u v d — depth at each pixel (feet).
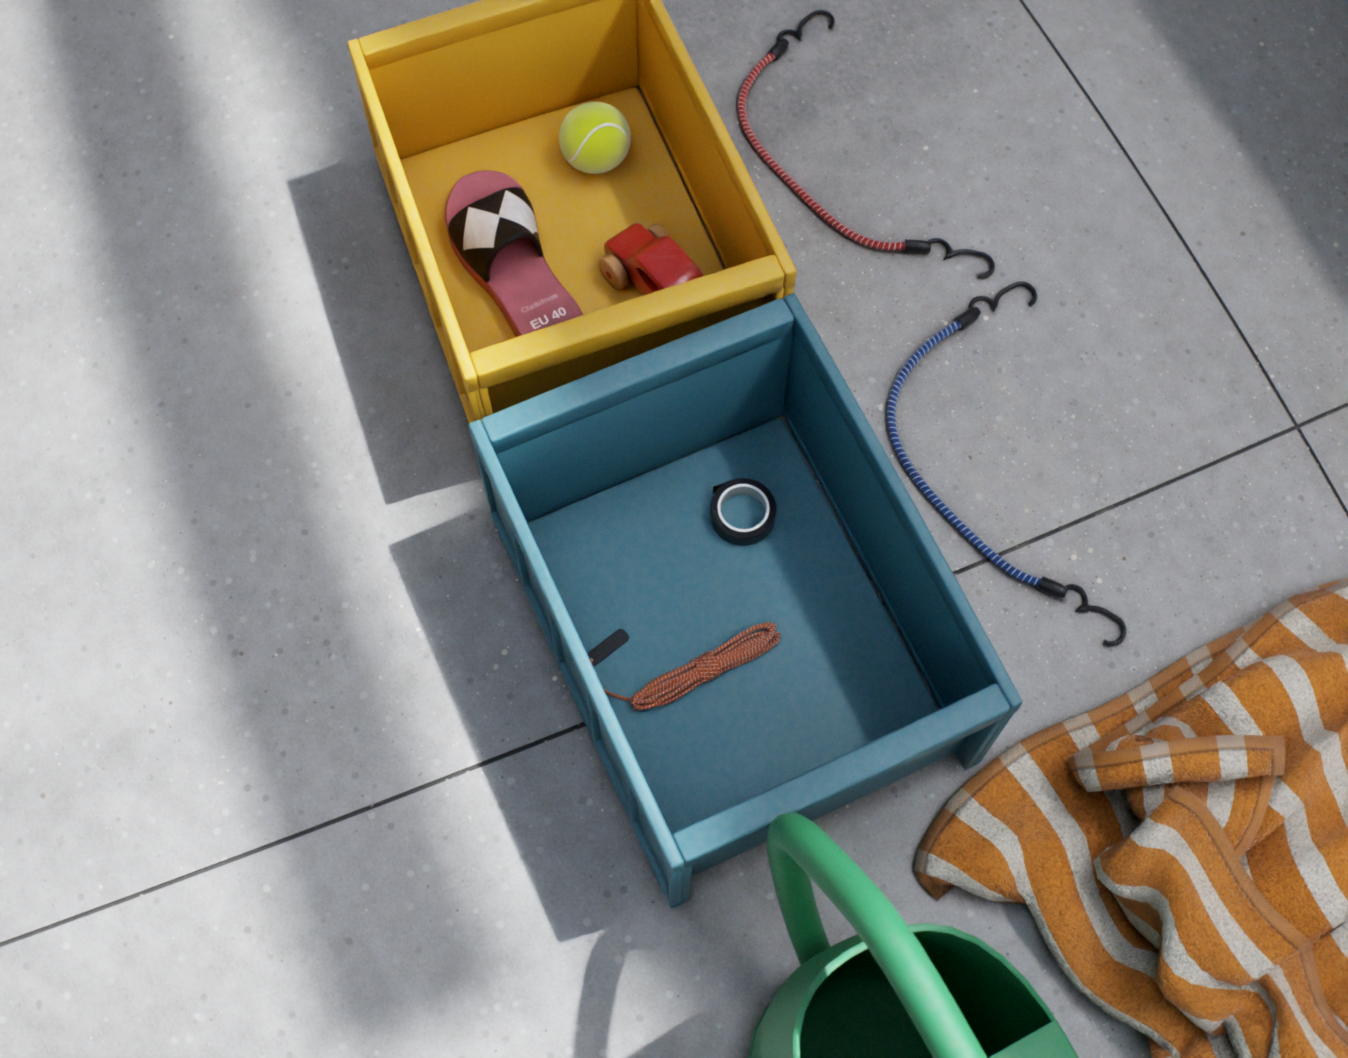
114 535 4.334
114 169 4.849
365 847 3.985
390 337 4.584
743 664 4.137
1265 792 3.791
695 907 3.926
